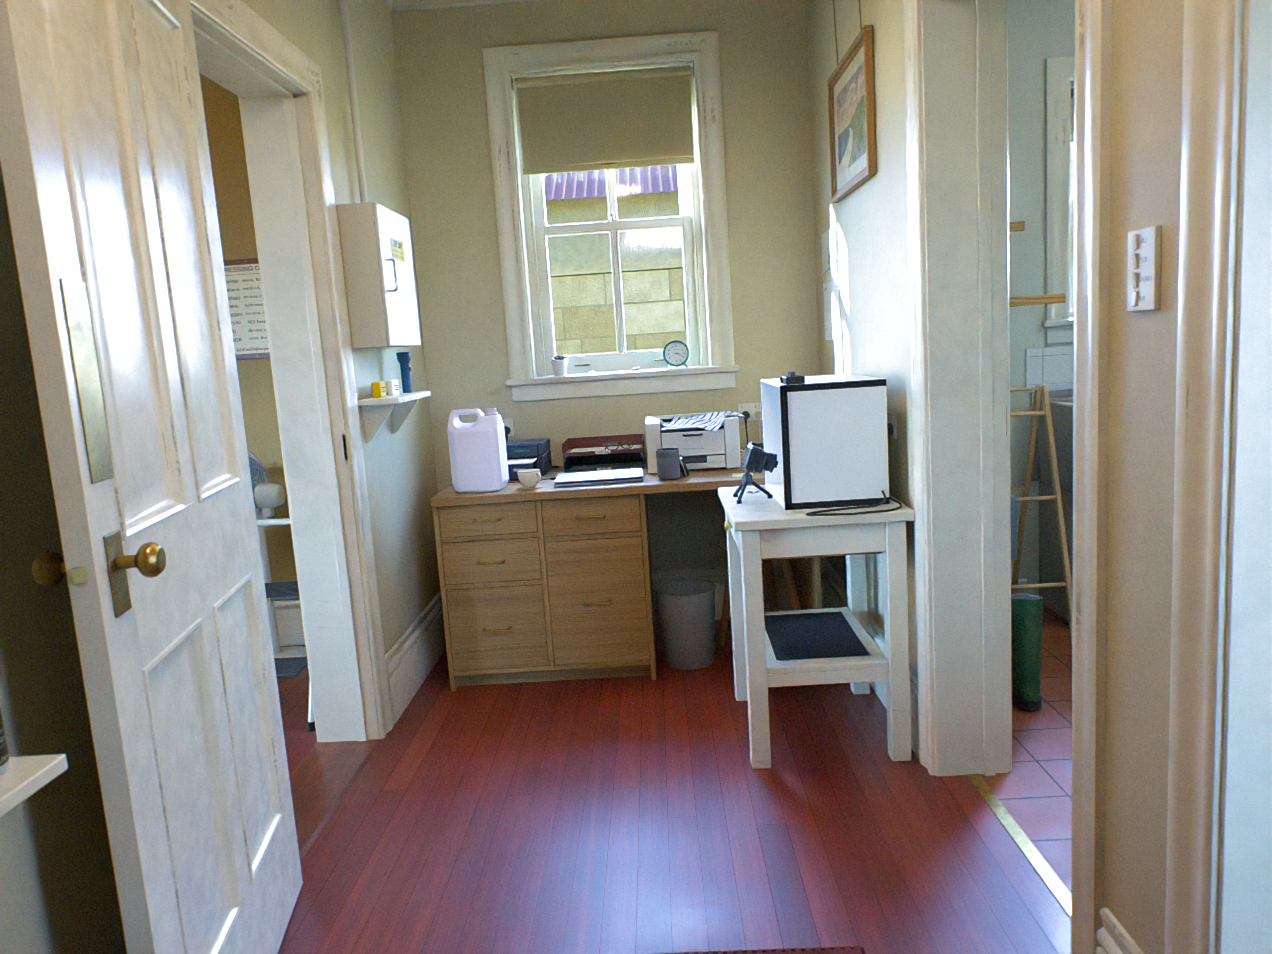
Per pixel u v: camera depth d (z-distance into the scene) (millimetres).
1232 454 1128
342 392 2842
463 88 3746
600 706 3155
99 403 1288
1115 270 1382
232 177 3813
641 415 3930
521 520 3292
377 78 3457
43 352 1191
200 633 1619
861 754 2670
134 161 1502
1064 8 3663
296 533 2902
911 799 2398
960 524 2406
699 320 3956
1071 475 3584
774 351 3881
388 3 3644
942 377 2351
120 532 1317
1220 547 1148
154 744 1377
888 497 2599
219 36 2201
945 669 2465
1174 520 1233
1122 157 1342
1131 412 1361
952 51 2235
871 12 2691
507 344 3879
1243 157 1073
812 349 3877
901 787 2464
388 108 3584
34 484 1422
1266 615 1151
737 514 2595
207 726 1637
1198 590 1199
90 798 1510
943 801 2377
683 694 3213
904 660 2567
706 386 3893
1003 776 2487
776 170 3773
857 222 3032
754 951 1830
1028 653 2856
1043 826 2230
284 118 2717
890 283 2667
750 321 3864
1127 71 1314
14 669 1354
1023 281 3821
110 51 1467
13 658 1353
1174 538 1234
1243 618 1152
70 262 1241
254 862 1837
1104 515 1456
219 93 3765
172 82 1754
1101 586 1473
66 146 1252
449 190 3806
